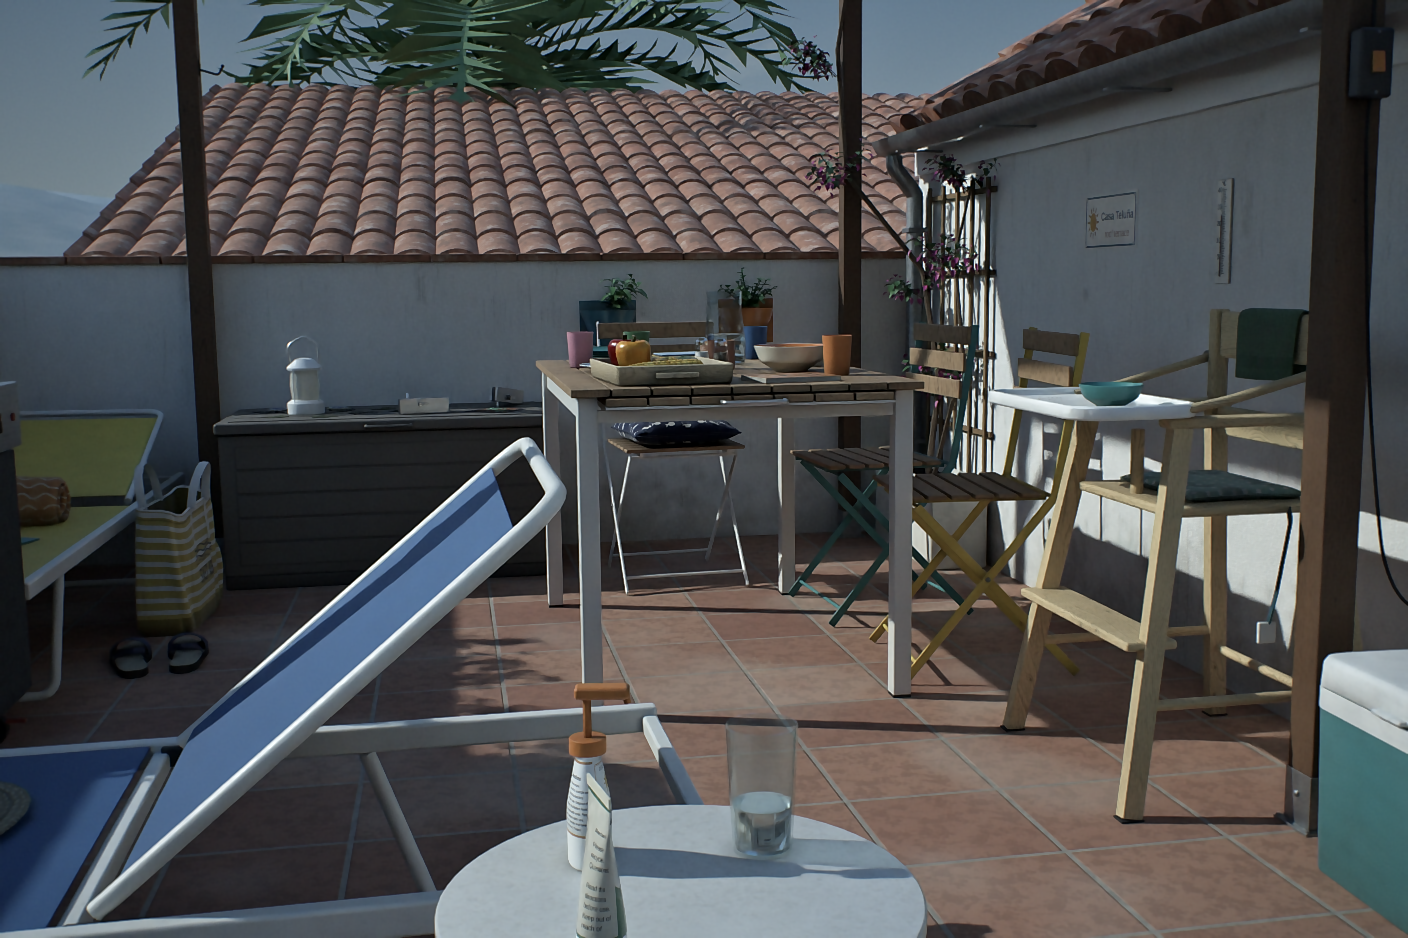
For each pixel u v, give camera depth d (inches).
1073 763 109.28
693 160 364.96
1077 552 158.77
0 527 110.71
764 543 202.73
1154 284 139.40
